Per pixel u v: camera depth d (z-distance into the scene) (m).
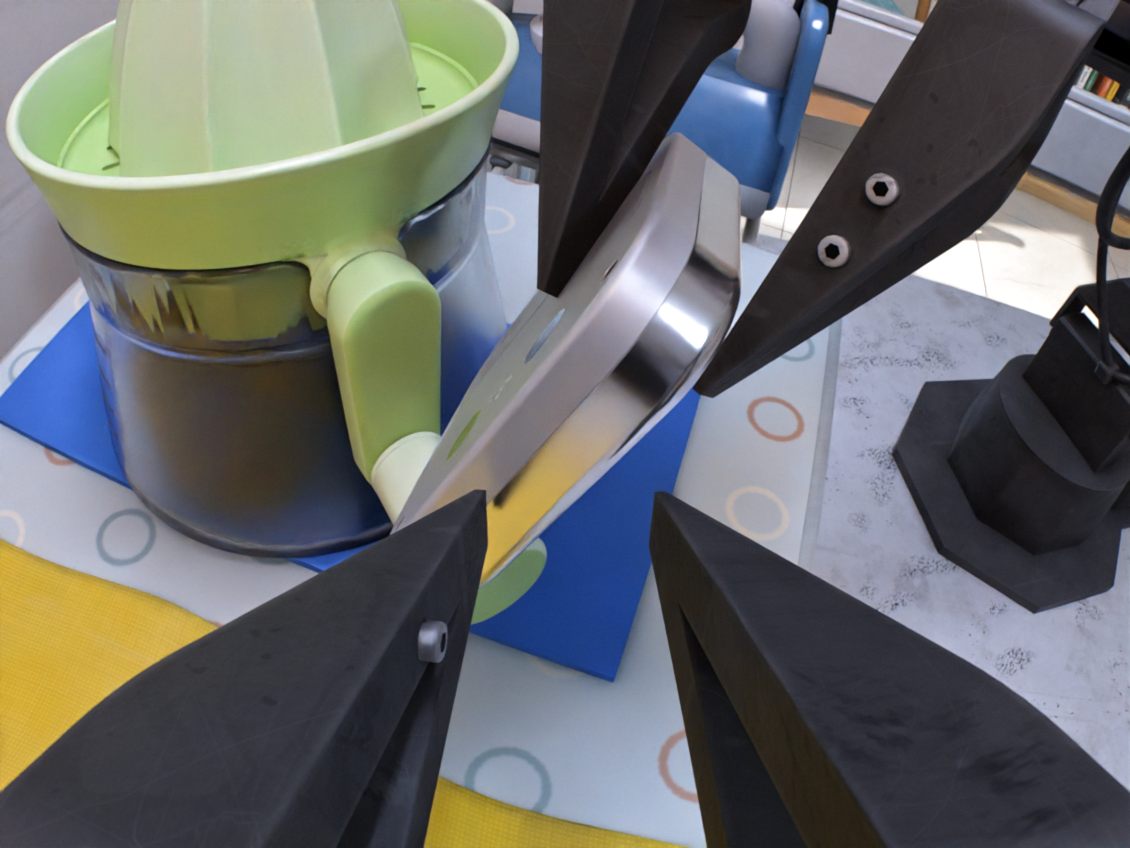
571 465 0.106
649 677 0.239
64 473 0.261
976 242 2.045
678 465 0.289
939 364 0.598
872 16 0.584
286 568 0.249
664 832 0.207
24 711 0.201
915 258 0.114
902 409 0.559
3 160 0.292
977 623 0.444
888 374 0.582
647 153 0.132
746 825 0.074
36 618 0.221
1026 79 0.077
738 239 0.112
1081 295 0.422
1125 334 0.393
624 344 0.094
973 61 0.080
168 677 0.055
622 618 0.247
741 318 0.109
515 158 0.436
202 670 0.056
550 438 0.104
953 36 0.081
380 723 0.062
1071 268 2.062
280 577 0.247
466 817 0.204
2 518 0.244
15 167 0.301
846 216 0.096
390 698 0.065
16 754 0.192
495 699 0.229
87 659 0.216
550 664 0.239
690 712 0.089
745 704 0.068
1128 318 0.390
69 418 0.272
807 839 0.051
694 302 0.095
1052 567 0.466
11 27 0.267
